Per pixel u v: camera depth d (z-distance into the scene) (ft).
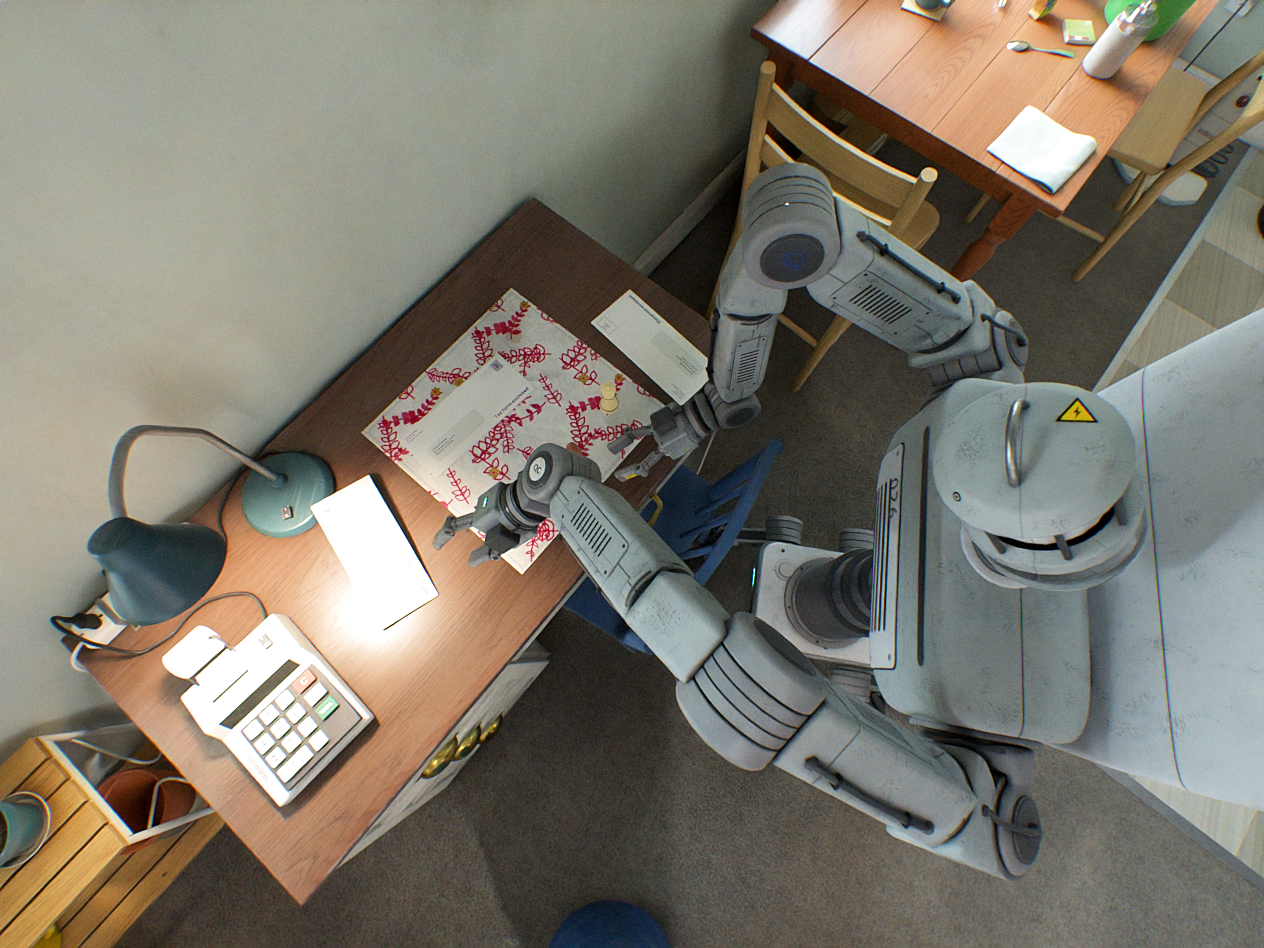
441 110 3.087
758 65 5.715
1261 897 5.042
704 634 1.703
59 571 3.001
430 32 2.759
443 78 2.973
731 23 4.834
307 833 2.944
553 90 3.662
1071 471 1.426
